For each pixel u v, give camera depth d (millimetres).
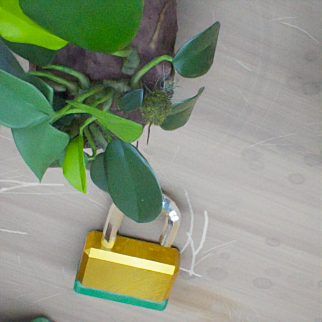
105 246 371
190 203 362
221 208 363
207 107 321
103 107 242
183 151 339
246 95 314
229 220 368
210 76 309
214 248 383
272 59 301
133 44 239
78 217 376
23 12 200
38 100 219
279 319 420
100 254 370
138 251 375
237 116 323
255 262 388
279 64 302
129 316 430
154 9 242
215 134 331
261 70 305
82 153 231
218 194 356
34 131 232
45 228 384
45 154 234
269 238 374
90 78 246
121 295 388
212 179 350
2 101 218
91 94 234
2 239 393
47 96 221
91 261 372
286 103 315
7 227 386
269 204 358
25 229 386
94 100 240
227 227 371
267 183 348
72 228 382
